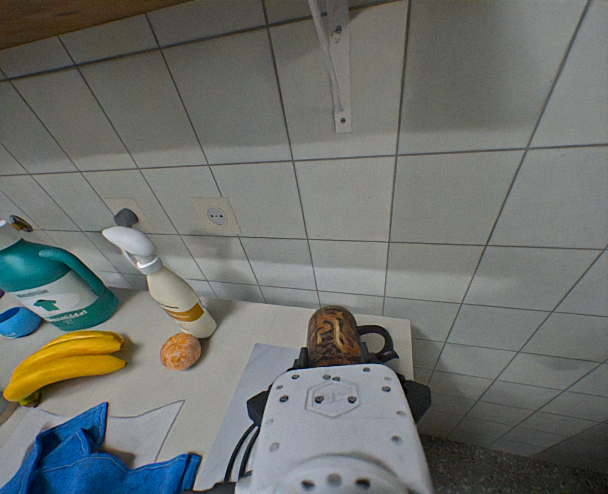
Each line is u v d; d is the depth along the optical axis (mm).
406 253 443
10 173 542
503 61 253
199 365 475
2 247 448
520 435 854
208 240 541
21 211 630
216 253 565
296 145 358
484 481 941
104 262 708
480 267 427
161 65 328
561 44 236
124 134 411
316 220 439
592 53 235
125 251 407
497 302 472
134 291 658
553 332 491
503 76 260
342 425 143
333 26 261
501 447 970
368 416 148
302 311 535
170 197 482
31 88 393
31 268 469
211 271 617
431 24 247
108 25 311
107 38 321
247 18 276
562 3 220
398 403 159
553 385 612
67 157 473
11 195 595
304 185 398
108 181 491
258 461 132
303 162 373
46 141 459
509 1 226
